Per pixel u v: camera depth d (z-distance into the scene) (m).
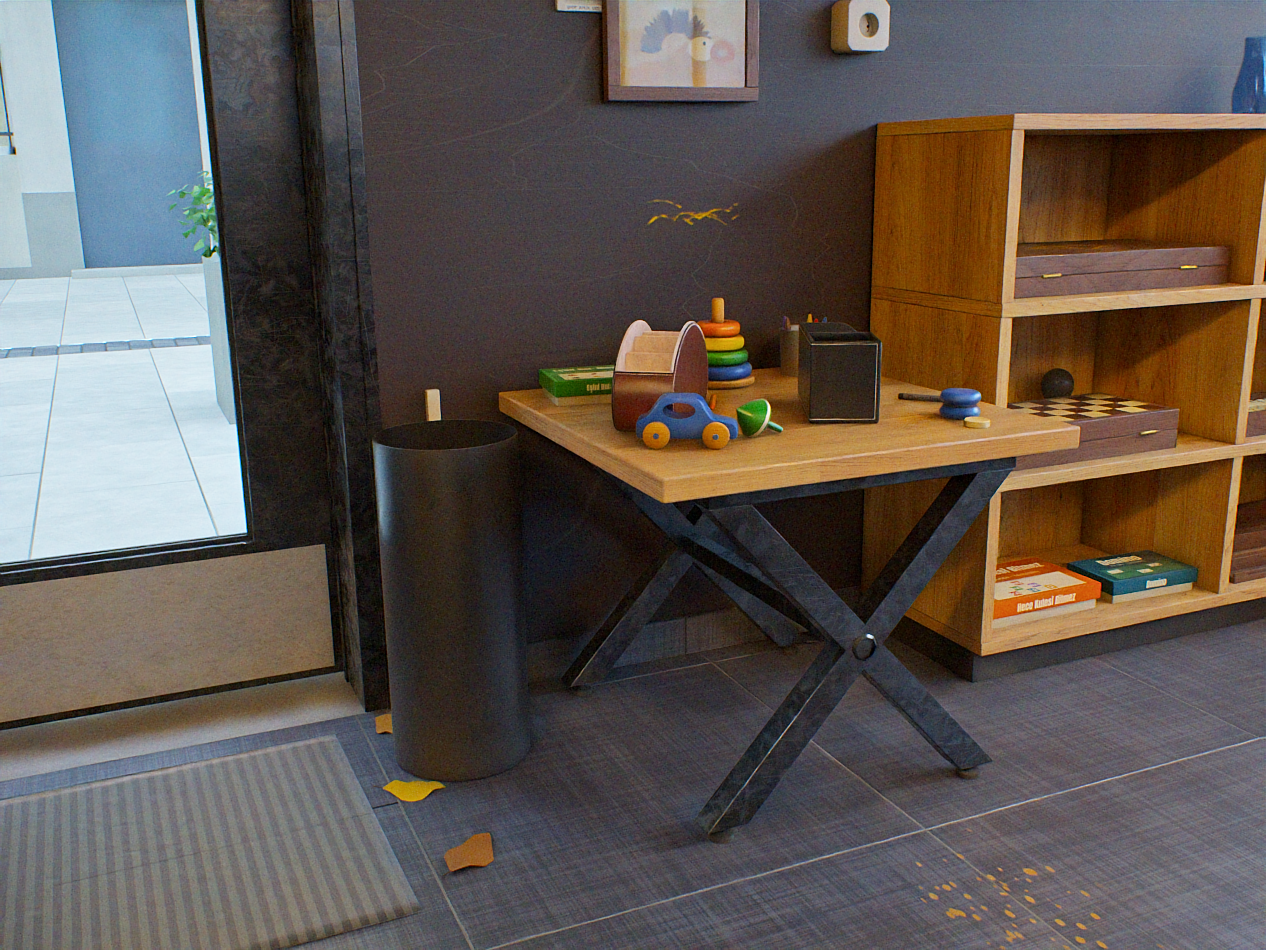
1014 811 1.605
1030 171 2.201
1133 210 2.231
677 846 1.535
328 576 2.012
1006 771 1.711
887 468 1.462
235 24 1.771
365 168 1.739
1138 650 2.124
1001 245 1.802
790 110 1.989
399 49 1.721
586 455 1.550
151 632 1.916
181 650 1.942
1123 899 1.411
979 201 1.836
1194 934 1.345
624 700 1.957
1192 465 2.174
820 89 2.002
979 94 2.129
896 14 2.027
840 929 1.364
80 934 1.369
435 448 1.779
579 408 1.737
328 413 1.923
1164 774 1.696
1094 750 1.767
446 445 1.781
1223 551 2.134
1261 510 2.461
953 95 2.108
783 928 1.367
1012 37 2.130
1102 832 1.552
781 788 1.674
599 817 1.606
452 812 1.625
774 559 1.468
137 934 1.367
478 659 1.665
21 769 1.761
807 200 2.039
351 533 1.853
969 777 1.689
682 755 1.772
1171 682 1.992
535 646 2.014
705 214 1.968
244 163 1.818
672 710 1.918
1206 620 2.198
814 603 1.507
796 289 2.069
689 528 1.980
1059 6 2.155
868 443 1.493
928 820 1.587
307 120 1.795
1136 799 1.631
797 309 2.078
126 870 1.493
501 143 1.810
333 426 1.893
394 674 1.706
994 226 1.812
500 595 1.667
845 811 1.612
